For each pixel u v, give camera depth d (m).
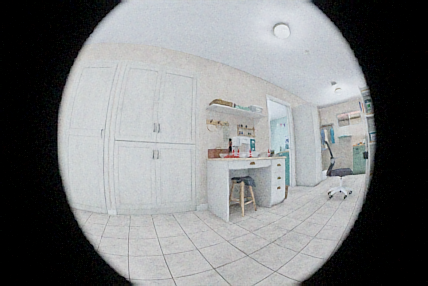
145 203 1.708
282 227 1.324
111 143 1.583
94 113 1.479
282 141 6.246
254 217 1.722
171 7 1.299
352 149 3.544
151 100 1.912
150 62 1.952
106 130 1.560
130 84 1.771
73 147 1.263
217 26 1.709
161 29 1.660
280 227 1.334
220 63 2.606
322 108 4.744
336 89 3.034
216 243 1.140
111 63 1.615
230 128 2.533
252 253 0.940
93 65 1.452
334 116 4.276
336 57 1.855
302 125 3.352
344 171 1.686
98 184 1.416
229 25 1.686
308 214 1.505
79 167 1.289
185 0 1.222
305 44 1.825
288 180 3.547
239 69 2.822
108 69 1.598
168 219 1.652
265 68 2.725
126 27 1.427
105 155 1.523
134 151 1.731
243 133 2.664
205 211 2.028
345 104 3.804
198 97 2.285
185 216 1.802
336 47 1.594
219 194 1.821
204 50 2.239
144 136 1.819
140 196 1.690
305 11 1.157
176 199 1.928
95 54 1.470
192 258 0.894
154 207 1.753
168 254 0.913
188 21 1.586
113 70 1.634
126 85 1.740
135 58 1.832
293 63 2.425
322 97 3.779
